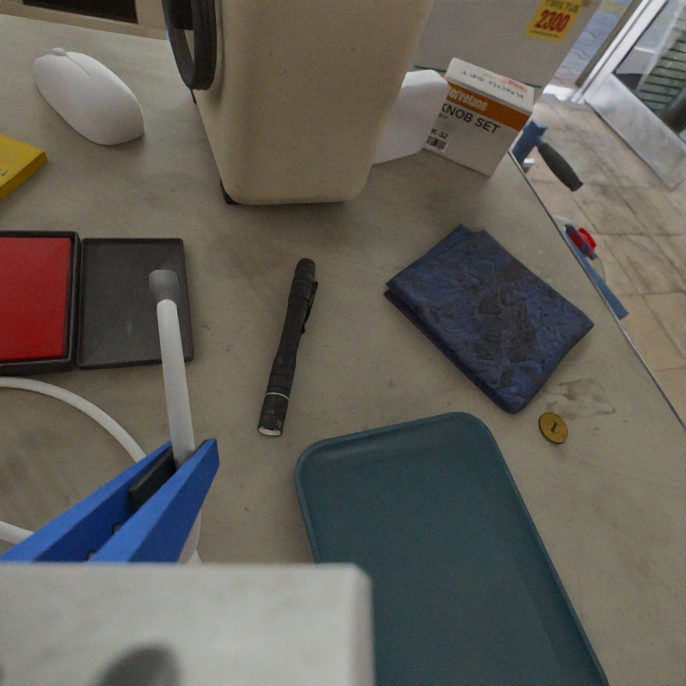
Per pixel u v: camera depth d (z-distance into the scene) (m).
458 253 0.423
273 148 0.322
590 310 0.445
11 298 0.278
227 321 0.327
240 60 0.269
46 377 0.272
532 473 0.327
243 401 0.298
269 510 0.265
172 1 0.304
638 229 2.431
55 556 0.087
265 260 0.368
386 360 0.346
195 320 0.321
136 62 0.465
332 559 0.254
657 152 2.812
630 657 0.275
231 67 0.279
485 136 0.489
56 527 0.092
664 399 0.406
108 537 0.104
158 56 0.481
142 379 0.287
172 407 0.133
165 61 0.479
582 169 2.628
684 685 0.274
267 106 0.292
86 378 0.278
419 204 0.462
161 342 0.141
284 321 0.341
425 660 0.241
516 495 0.297
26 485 0.239
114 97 0.376
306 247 0.388
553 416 0.357
